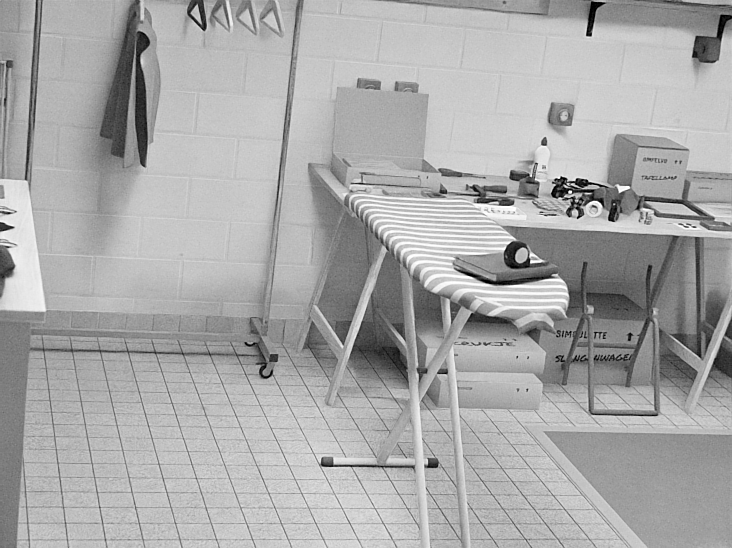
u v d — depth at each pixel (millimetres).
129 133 5162
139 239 5744
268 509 4509
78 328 5561
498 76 5899
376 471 4881
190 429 5034
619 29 5961
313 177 5836
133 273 5776
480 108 5919
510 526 4599
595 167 6113
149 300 5824
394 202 4635
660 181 5936
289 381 5592
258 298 5928
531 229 6125
